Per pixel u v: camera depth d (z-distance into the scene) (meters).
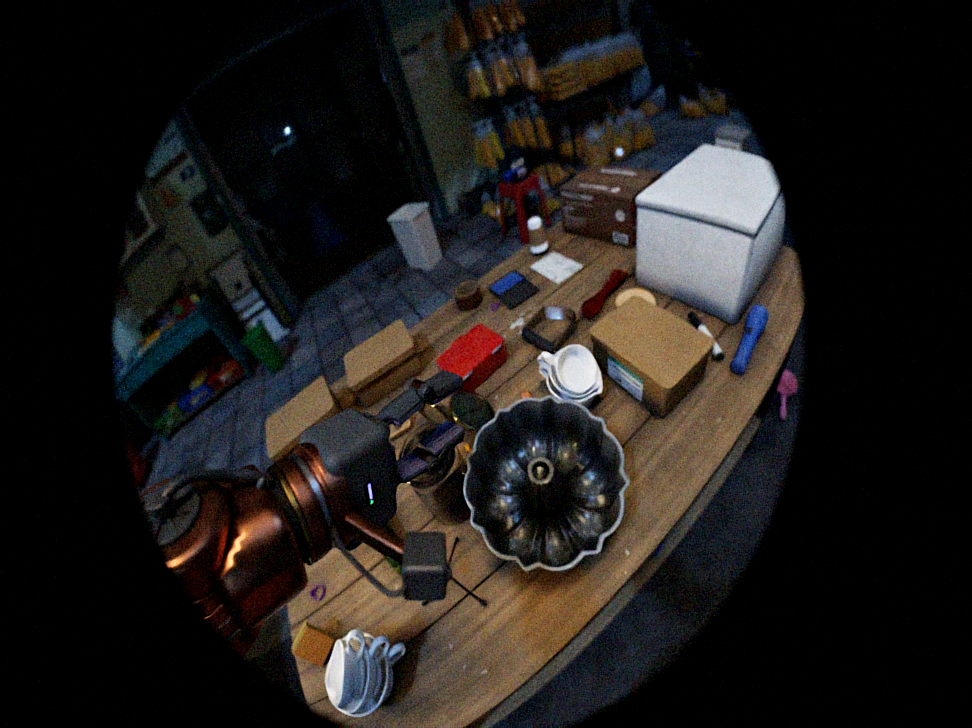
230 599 0.128
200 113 5.589
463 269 2.893
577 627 0.402
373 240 4.318
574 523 0.493
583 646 0.778
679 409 0.561
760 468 1.034
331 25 5.124
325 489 0.183
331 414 0.774
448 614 0.469
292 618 0.530
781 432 1.071
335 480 0.186
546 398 0.565
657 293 0.778
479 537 0.537
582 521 0.494
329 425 0.218
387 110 4.465
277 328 3.191
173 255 2.592
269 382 2.721
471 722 0.358
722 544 0.939
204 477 0.145
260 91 6.068
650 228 0.705
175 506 0.133
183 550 0.116
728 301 0.614
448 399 0.781
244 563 0.136
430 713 0.378
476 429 0.637
